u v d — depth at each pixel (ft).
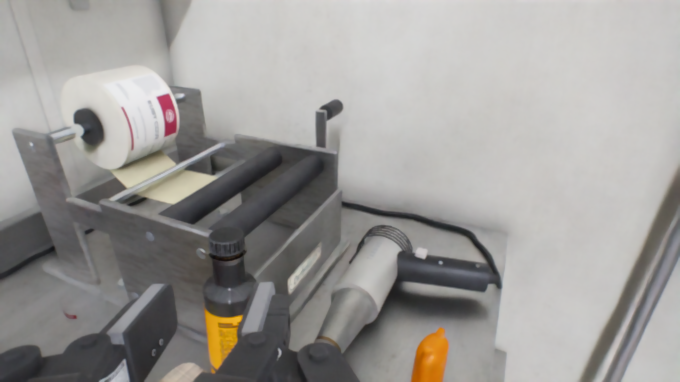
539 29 1.788
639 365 2.247
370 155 2.438
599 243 2.066
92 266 1.680
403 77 2.150
